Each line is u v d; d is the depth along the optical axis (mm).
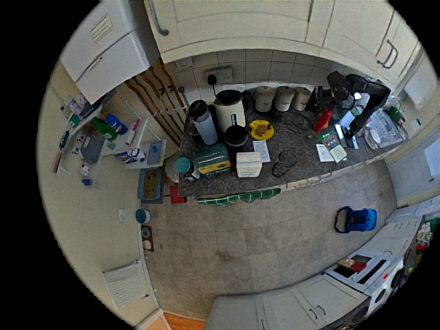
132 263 645
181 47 223
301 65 580
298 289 640
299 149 626
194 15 155
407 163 882
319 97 385
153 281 714
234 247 1092
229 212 1286
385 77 270
